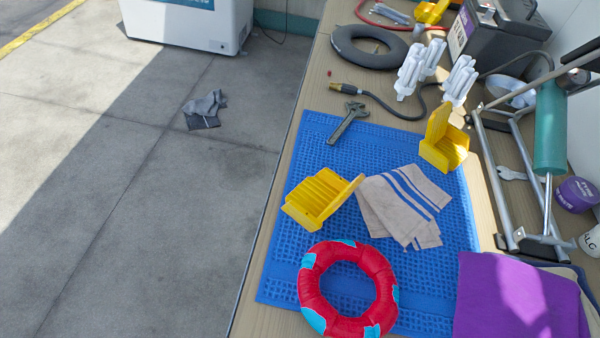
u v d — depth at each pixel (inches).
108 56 89.62
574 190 22.70
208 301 50.00
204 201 61.90
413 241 20.16
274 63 95.45
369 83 31.42
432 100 30.75
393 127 27.48
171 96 80.94
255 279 17.78
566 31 30.30
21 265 49.90
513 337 15.61
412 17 43.07
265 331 16.08
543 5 34.69
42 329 44.40
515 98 31.91
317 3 100.06
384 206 21.33
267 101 83.52
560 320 16.23
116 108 76.08
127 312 47.51
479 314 16.64
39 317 45.37
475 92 32.59
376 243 19.88
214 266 53.80
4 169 61.40
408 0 47.01
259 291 17.25
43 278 49.08
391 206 21.60
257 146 72.78
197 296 50.30
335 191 21.78
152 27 90.82
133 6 86.88
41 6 105.63
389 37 36.03
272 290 17.36
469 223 21.60
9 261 50.03
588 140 25.37
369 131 26.60
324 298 16.18
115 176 63.38
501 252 20.49
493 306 16.71
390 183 22.44
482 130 27.23
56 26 97.75
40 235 53.61
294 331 16.22
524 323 16.07
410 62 26.80
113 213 58.05
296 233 19.78
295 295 17.32
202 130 74.25
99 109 75.27
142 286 50.29
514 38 30.01
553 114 20.78
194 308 49.07
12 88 77.05
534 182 24.01
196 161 68.11
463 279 17.87
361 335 15.17
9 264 49.72
